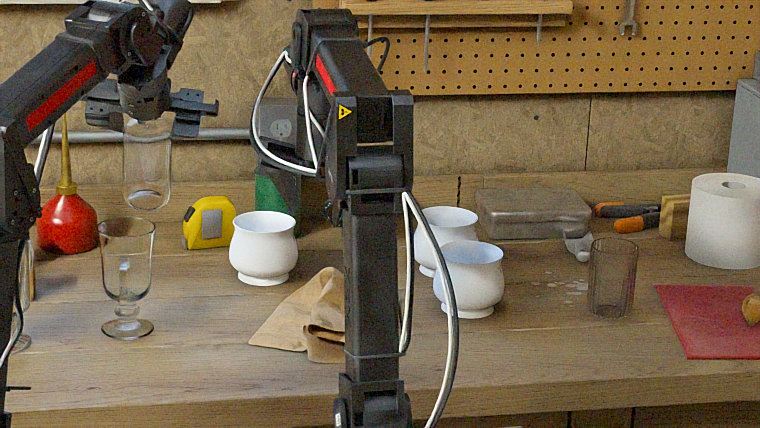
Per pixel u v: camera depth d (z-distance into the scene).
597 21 2.607
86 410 1.963
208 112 1.931
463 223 2.435
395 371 1.777
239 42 2.526
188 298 2.288
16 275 1.687
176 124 1.934
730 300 2.352
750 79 2.685
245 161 2.593
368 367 1.769
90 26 1.732
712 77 2.681
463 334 2.207
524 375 2.092
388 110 1.758
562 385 2.084
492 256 2.291
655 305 2.331
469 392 2.060
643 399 2.115
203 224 2.451
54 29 2.462
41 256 2.416
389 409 1.776
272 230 2.396
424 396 2.049
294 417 2.023
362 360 1.766
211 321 2.215
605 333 2.229
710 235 2.472
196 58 2.521
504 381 2.073
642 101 2.696
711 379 2.126
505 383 2.068
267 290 2.327
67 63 1.678
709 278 2.438
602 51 2.626
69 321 2.197
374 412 1.772
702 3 2.633
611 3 2.601
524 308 2.301
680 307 2.317
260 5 2.513
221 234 2.470
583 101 2.675
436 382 2.062
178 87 2.530
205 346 2.138
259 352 2.127
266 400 2.007
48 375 2.038
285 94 2.569
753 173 2.637
